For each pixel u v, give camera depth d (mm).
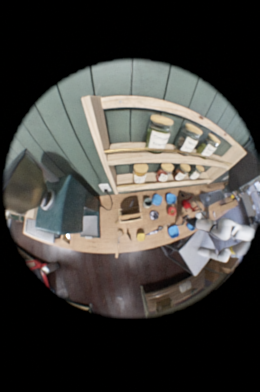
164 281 805
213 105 85
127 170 402
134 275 900
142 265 1005
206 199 693
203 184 789
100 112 116
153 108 138
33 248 717
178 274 853
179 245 1065
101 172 383
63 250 965
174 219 598
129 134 224
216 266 576
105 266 958
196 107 116
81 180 413
